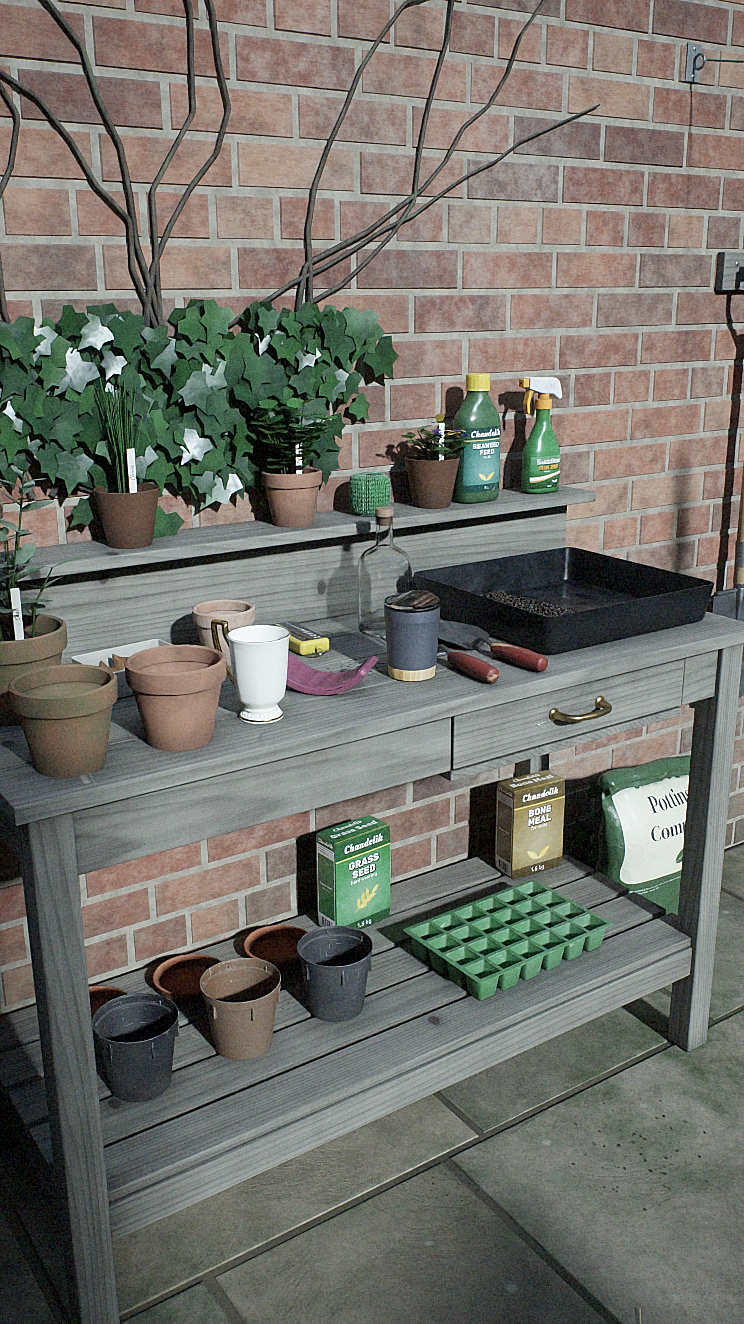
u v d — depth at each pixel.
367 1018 1.980
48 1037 1.481
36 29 1.666
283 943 2.194
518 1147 2.036
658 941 2.208
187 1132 1.715
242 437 1.952
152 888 2.138
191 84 1.799
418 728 1.697
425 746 1.713
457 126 2.095
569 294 2.337
